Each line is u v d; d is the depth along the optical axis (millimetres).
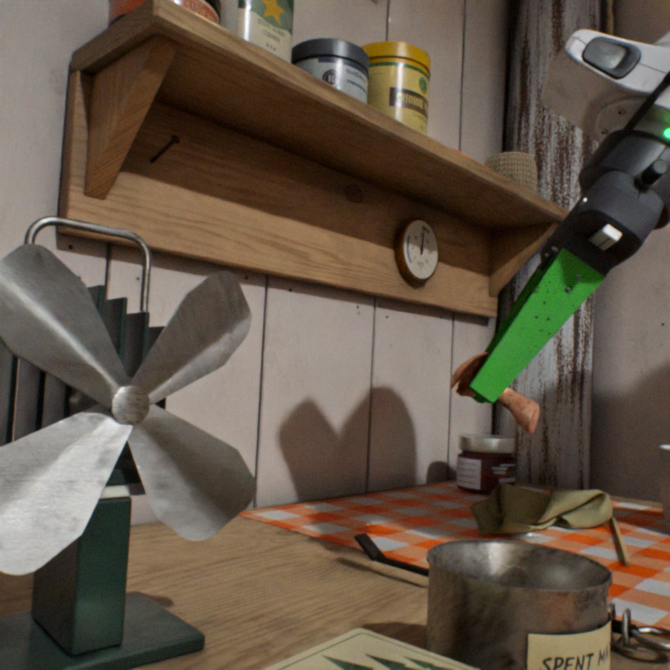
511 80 1032
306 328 722
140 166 552
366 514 644
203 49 473
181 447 294
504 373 382
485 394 384
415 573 455
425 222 832
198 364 307
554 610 237
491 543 311
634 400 975
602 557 521
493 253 970
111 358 279
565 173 966
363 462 791
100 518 287
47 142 515
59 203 522
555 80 419
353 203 750
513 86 1026
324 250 714
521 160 885
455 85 947
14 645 288
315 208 705
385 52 674
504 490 673
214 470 303
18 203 499
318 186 708
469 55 974
